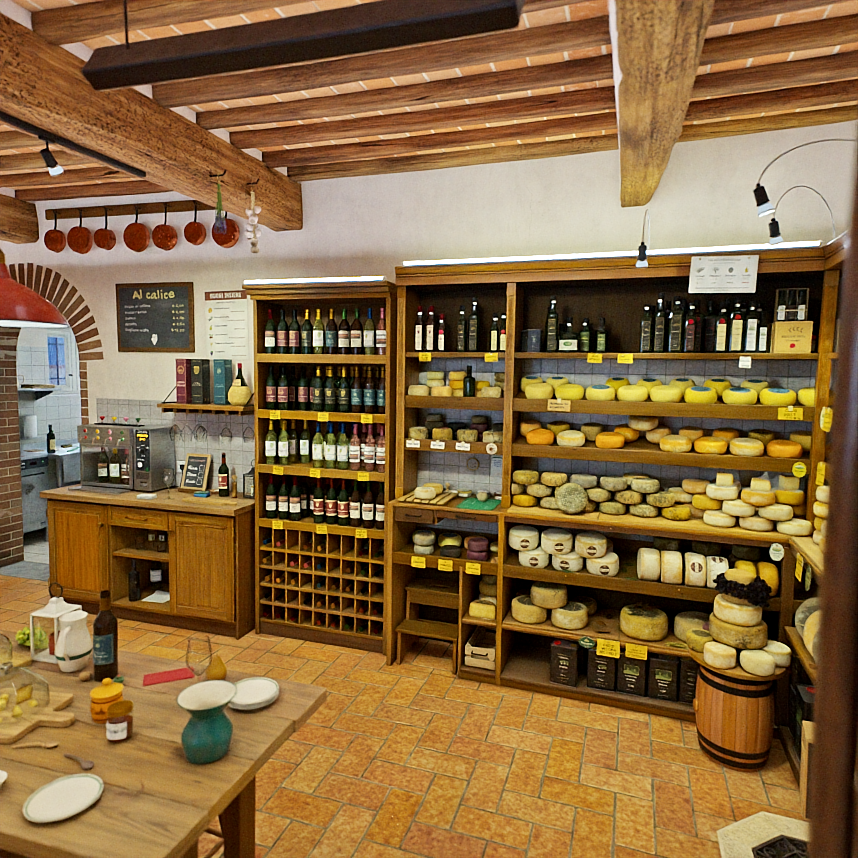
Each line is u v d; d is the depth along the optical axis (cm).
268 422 429.0
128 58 162.9
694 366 359.3
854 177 75.4
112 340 491.9
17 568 565.6
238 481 465.0
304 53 149.0
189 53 156.1
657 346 338.0
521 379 381.4
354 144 367.7
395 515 380.7
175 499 436.9
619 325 370.3
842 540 77.2
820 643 80.0
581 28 238.8
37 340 684.4
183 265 465.7
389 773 286.2
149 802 156.8
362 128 331.9
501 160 373.6
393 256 413.2
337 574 408.2
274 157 385.1
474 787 277.8
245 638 423.6
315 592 414.3
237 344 455.9
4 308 174.9
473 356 367.5
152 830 147.7
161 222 468.7
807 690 294.2
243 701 198.1
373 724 324.3
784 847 250.8
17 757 174.8
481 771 288.6
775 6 219.9
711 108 306.2
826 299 308.3
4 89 233.6
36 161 402.6
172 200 464.1
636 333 367.7
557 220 378.2
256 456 419.2
